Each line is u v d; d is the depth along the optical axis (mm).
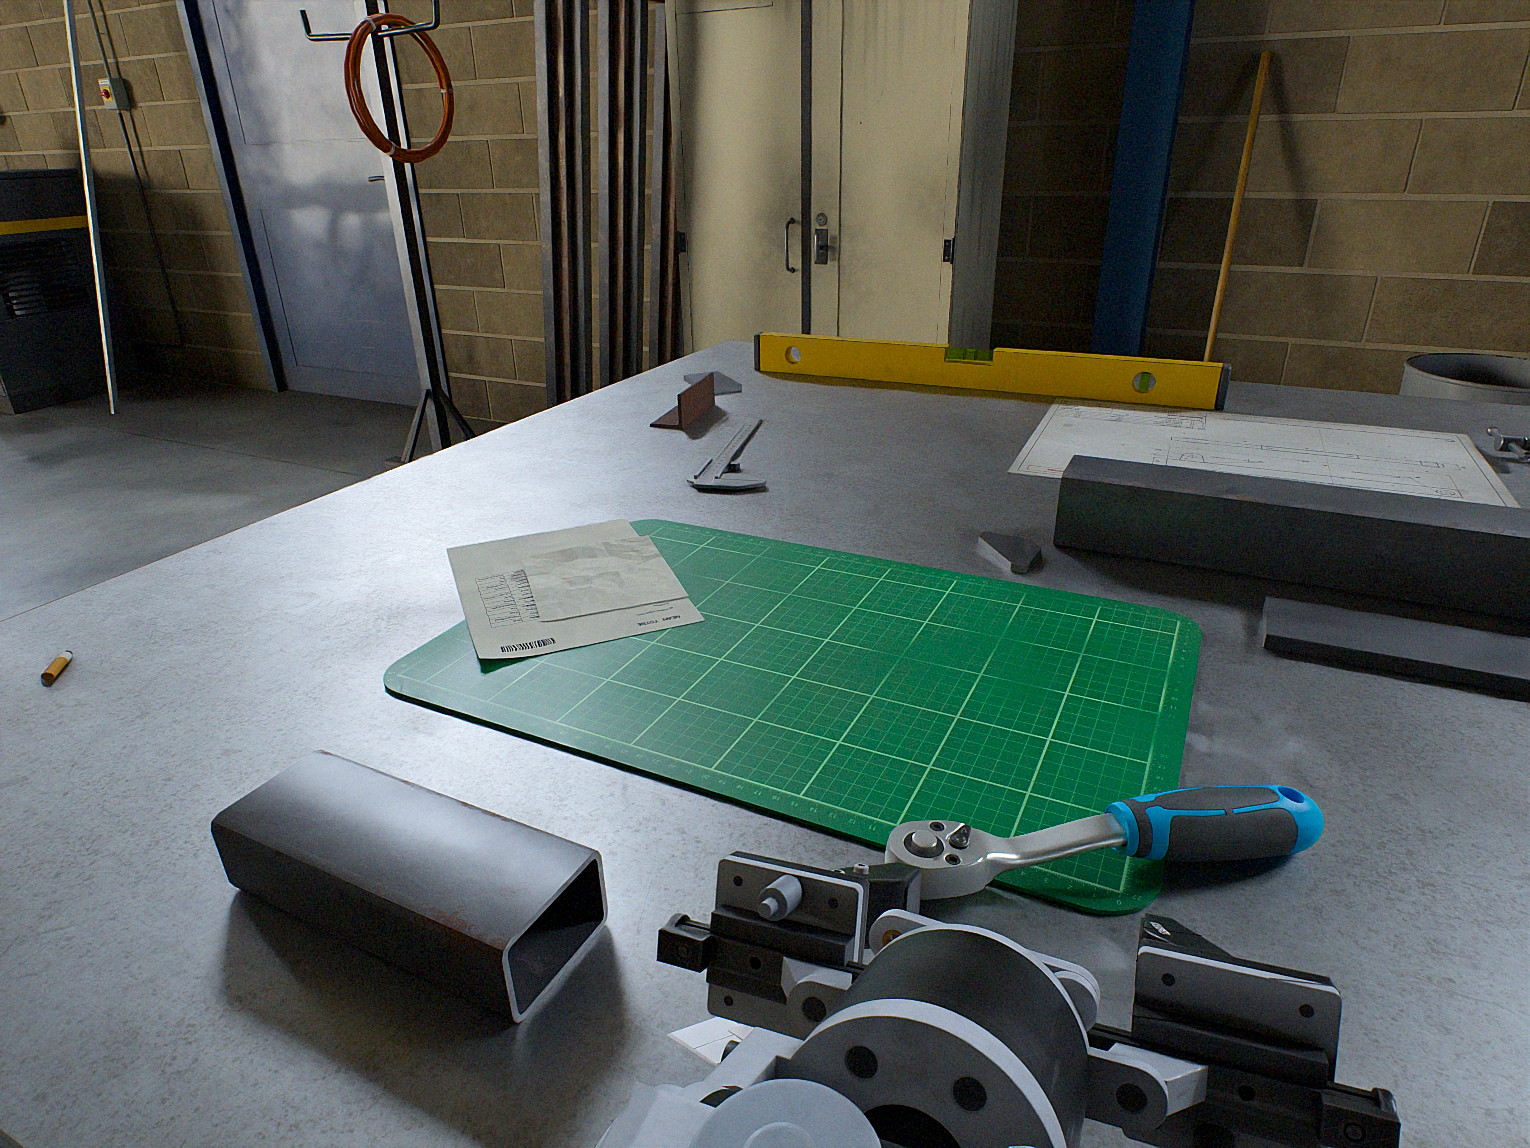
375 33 2934
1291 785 460
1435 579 616
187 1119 312
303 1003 354
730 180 2791
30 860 429
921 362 1197
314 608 659
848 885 254
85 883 415
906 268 2658
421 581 696
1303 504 639
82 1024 347
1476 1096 310
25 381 4679
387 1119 311
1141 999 223
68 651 598
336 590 685
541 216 2632
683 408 1043
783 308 2873
